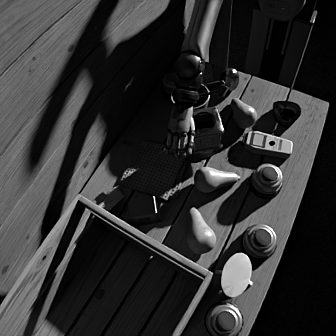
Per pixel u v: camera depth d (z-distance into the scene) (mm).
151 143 807
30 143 546
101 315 606
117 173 786
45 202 662
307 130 799
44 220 684
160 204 732
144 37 766
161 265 651
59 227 517
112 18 613
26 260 668
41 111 540
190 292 616
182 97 642
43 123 559
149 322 600
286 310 1269
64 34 509
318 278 1322
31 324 558
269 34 1149
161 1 759
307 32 1047
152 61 865
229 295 564
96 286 639
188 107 657
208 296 617
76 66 580
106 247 681
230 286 572
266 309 1283
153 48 837
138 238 501
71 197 760
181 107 657
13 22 396
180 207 725
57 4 458
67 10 486
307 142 780
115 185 769
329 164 1612
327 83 1913
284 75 1299
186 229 696
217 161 777
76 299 626
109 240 689
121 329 588
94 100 686
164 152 790
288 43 1141
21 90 474
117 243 684
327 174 1583
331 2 2429
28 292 504
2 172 504
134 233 496
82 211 569
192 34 618
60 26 490
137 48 759
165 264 651
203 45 621
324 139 1696
